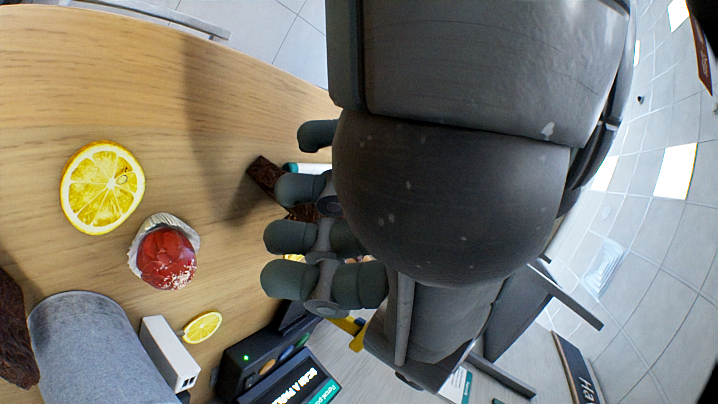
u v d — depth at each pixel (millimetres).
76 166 76
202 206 173
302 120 212
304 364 483
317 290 88
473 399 645
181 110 119
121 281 132
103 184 95
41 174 60
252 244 252
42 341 55
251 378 334
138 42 75
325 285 88
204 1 656
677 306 433
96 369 70
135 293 148
